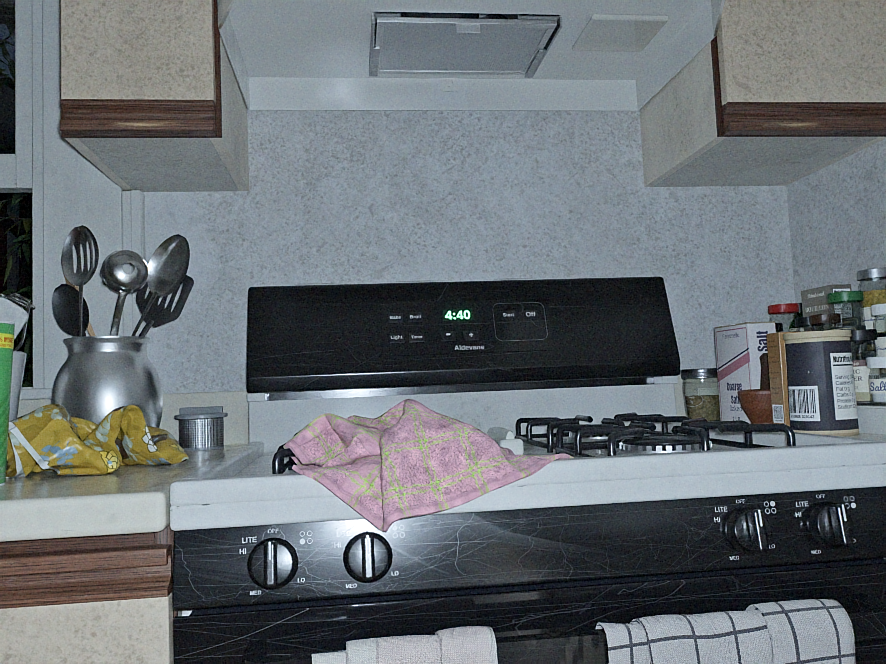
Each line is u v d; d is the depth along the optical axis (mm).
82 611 717
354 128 1445
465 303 1352
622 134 1508
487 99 1475
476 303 1354
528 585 784
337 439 833
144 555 722
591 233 1484
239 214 1406
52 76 1368
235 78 1278
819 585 784
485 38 1283
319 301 1326
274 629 717
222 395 1359
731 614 708
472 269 1451
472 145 1469
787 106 1191
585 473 768
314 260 1416
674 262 1500
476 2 1181
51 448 872
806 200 1475
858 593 783
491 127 1477
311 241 1418
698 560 778
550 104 1489
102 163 1210
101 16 1078
